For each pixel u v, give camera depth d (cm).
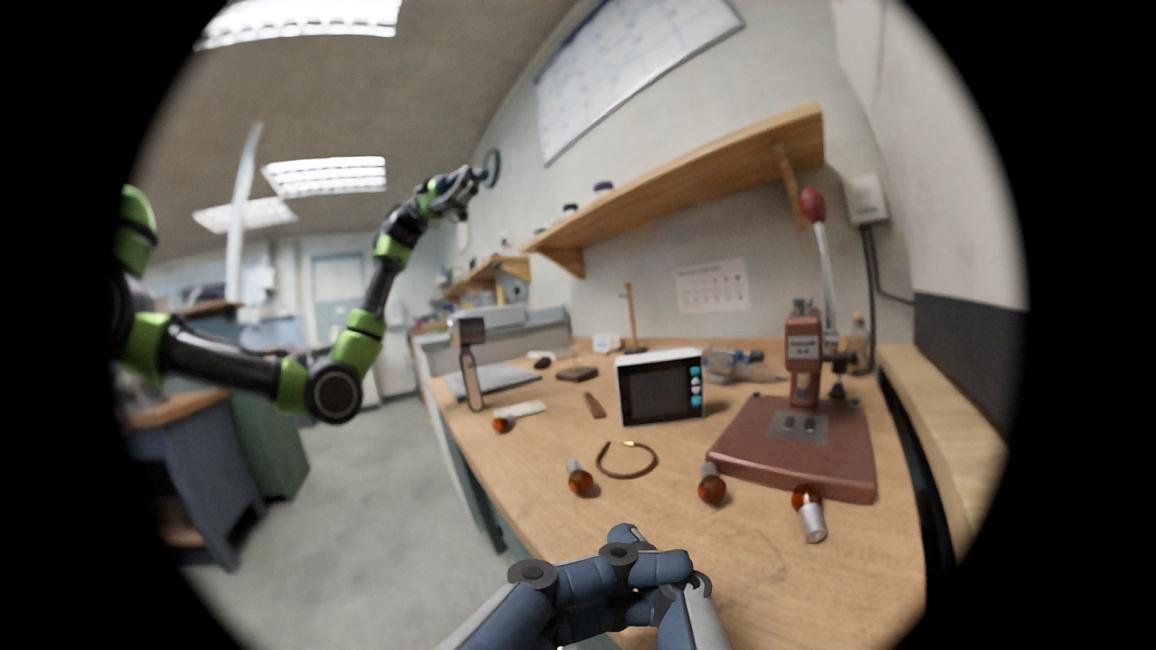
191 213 72.2
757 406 24.3
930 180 8.6
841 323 35.6
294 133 91.0
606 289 93.0
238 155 71.7
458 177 37.6
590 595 5.7
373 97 99.9
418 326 191.8
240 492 49.0
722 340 57.0
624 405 30.4
